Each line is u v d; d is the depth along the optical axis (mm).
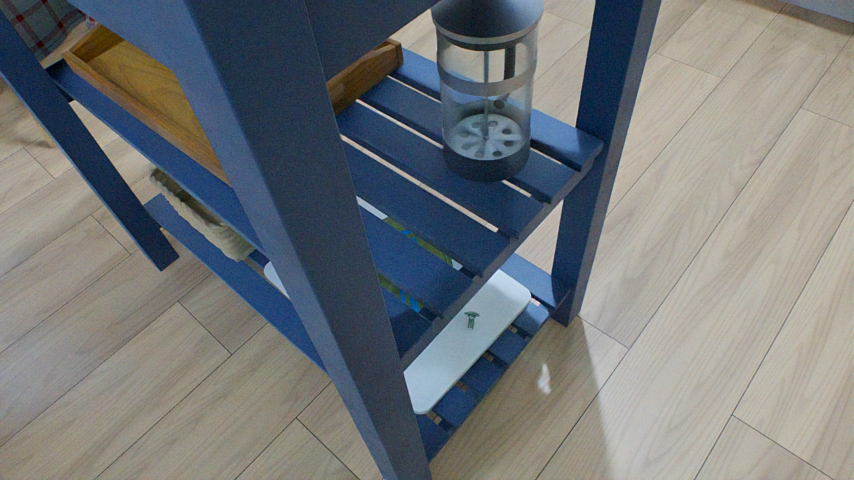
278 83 241
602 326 997
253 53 224
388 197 627
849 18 1446
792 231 1082
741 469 839
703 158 1211
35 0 812
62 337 1077
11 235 1247
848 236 1065
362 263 366
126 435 950
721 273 1040
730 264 1050
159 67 799
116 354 1045
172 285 1129
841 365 919
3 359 1059
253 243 609
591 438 885
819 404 885
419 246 584
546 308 897
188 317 1080
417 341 520
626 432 885
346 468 889
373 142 682
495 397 937
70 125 869
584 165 638
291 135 262
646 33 561
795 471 831
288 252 320
